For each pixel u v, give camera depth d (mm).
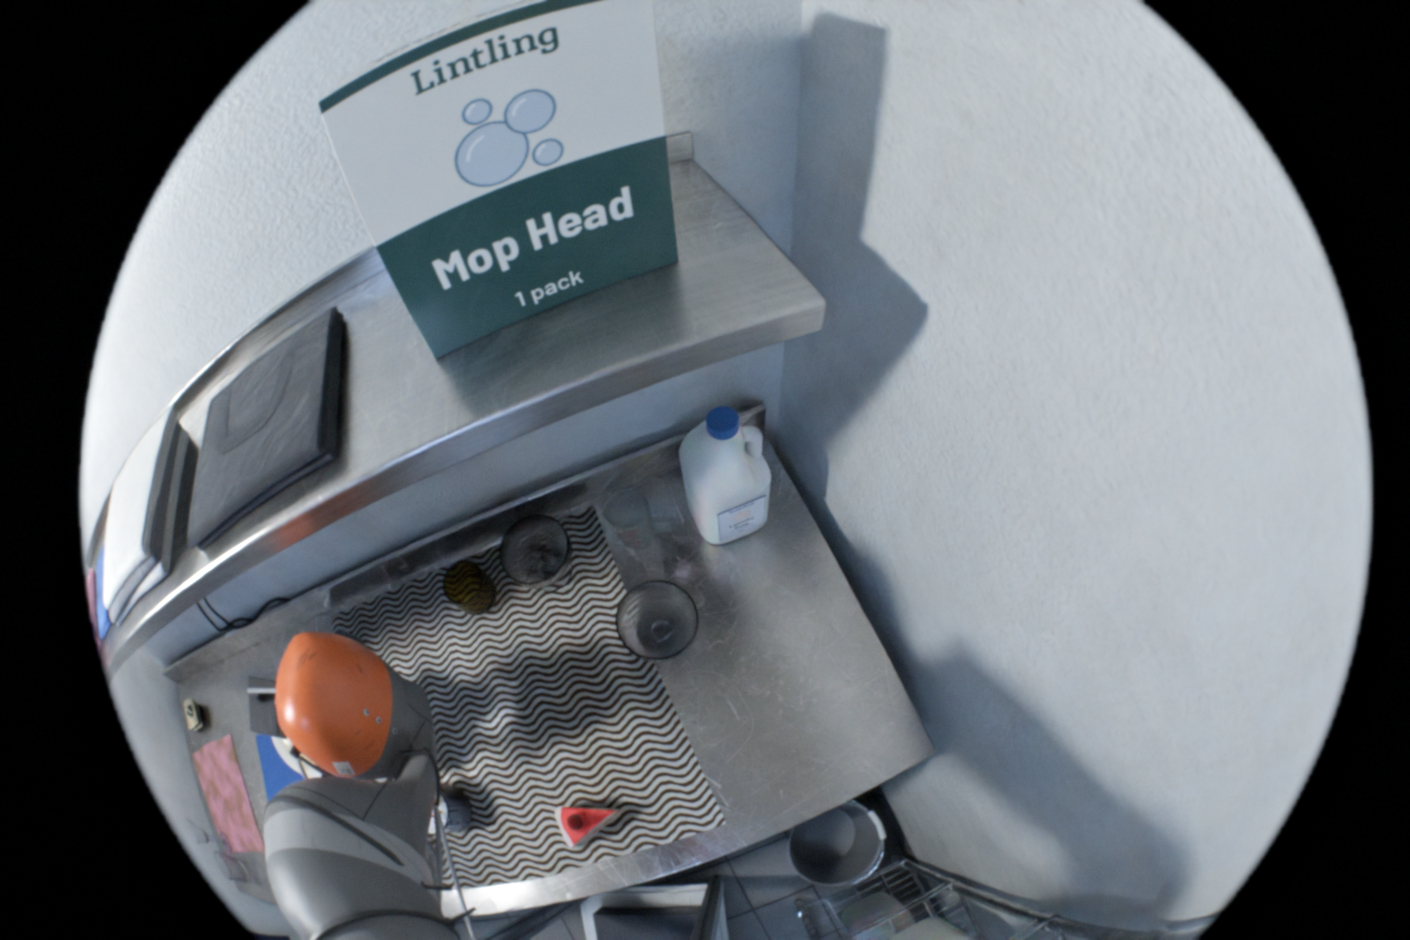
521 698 798
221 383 420
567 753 763
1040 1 165
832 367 769
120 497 276
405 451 350
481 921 1245
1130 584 351
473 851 670
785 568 907
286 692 286
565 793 731
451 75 211
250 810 616
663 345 386
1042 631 495
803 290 412
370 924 151
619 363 380
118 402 276
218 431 343
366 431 362
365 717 331
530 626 865
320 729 291
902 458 677
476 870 653
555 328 400
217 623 756
